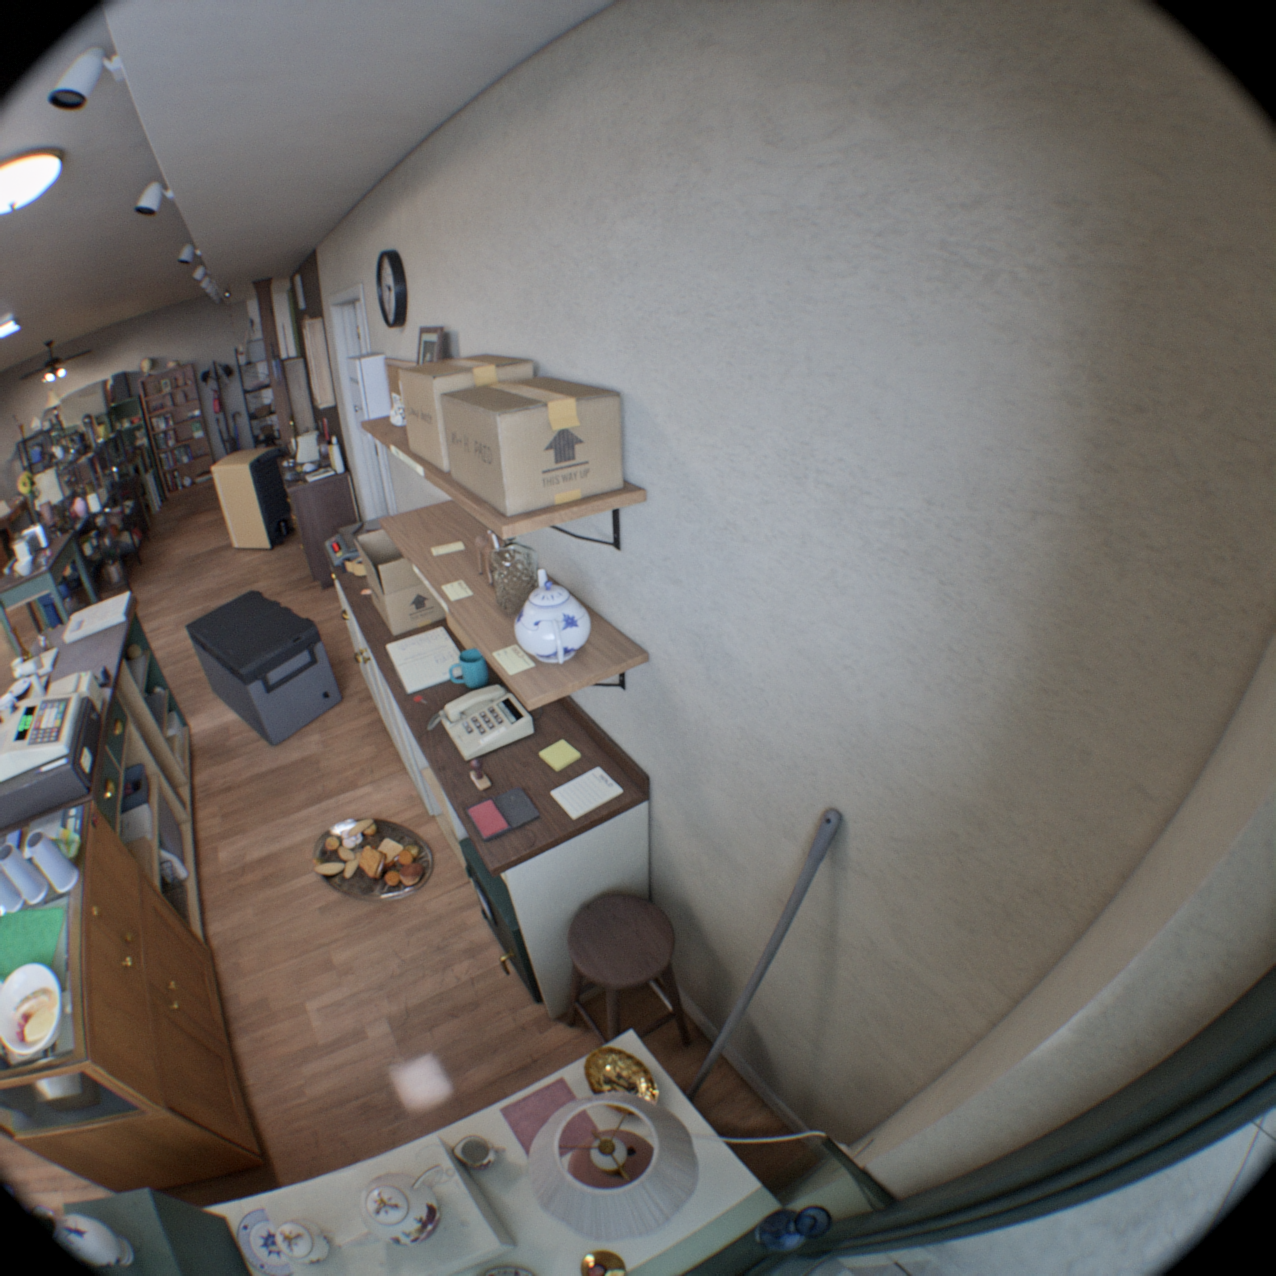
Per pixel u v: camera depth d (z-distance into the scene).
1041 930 0.599
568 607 1.159
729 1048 1.577
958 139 0.390
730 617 0.964
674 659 1.152
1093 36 0.217
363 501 3.911
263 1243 0.689
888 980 0.885
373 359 2.292
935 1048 0.818
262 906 2.059
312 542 4.160
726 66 0.545
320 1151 1.284
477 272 1.323
